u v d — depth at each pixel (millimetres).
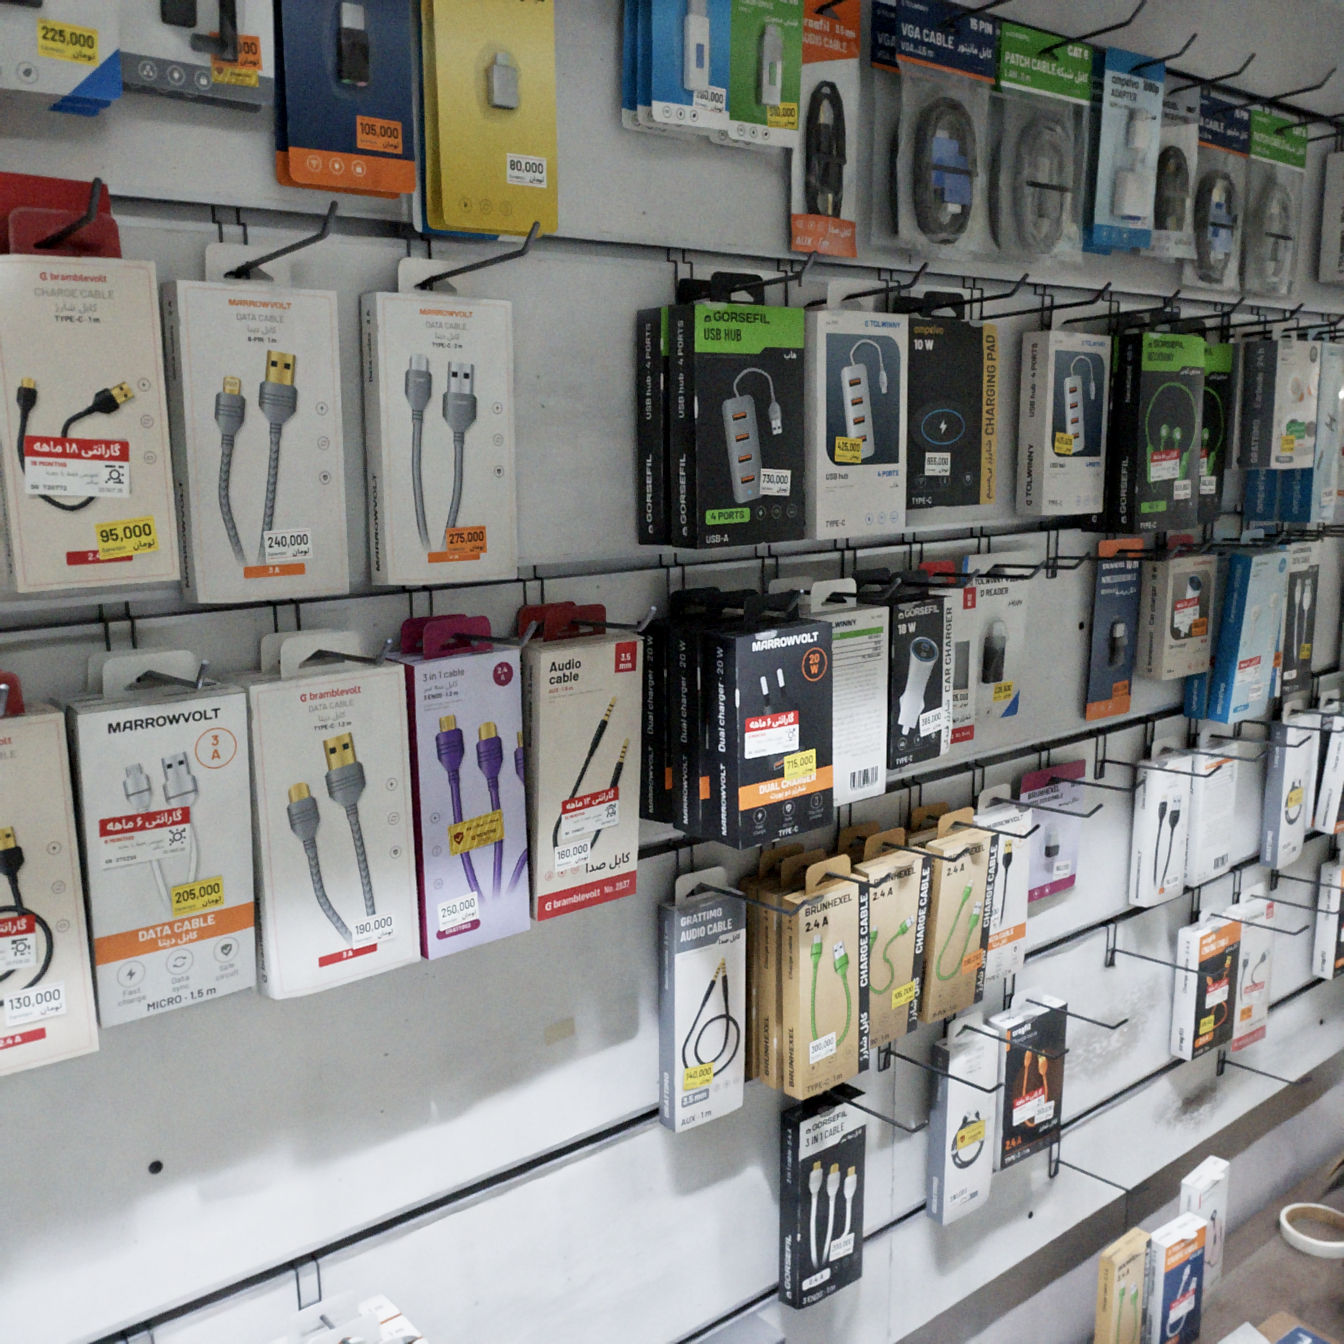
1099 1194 1371
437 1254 849
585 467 842
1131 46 1146
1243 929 1436
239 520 675
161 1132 722
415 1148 828
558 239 826
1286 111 1355
